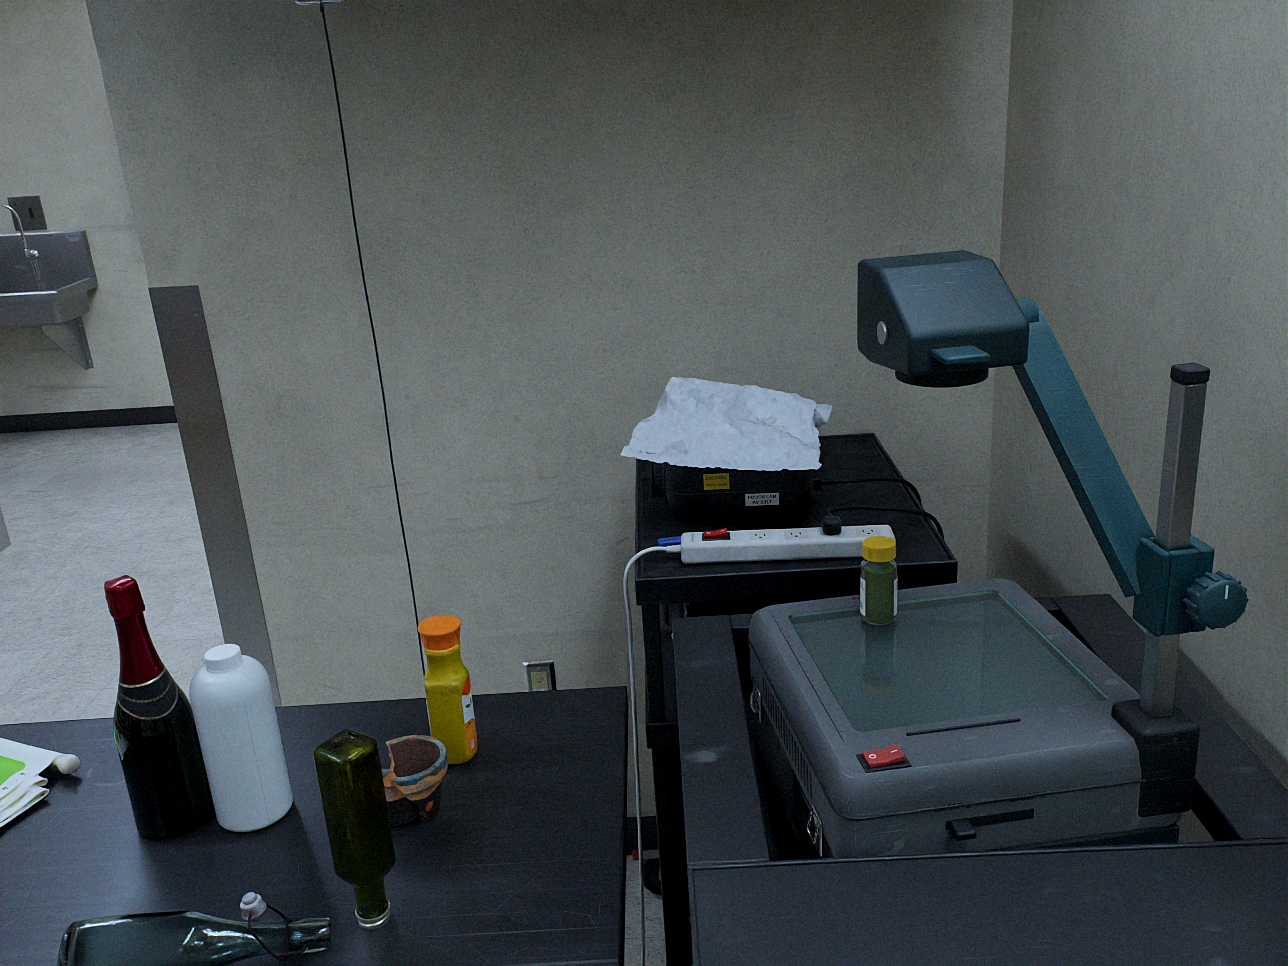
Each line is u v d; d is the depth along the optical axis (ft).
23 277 20.212
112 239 20.131
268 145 6.973
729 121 6.923
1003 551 7.500
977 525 7.828
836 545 5.391
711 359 7.428
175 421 21.242
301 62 6.812
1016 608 4.588
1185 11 4.632
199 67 6.824
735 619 5.129
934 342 3.633
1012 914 3.310
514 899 3.986
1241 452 4.374
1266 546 4.238
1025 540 7.028
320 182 7.047
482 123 6.927
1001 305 3.713
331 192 7.067
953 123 6.929
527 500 7.765
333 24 6.741
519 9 6.711
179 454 19.354
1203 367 3.315
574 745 4.864
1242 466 4.373
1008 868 3.493
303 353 7.415
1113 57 5.340
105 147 19.604
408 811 4.393
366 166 7.014
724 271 7.232
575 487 7.733
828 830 3.763
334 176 7.034
